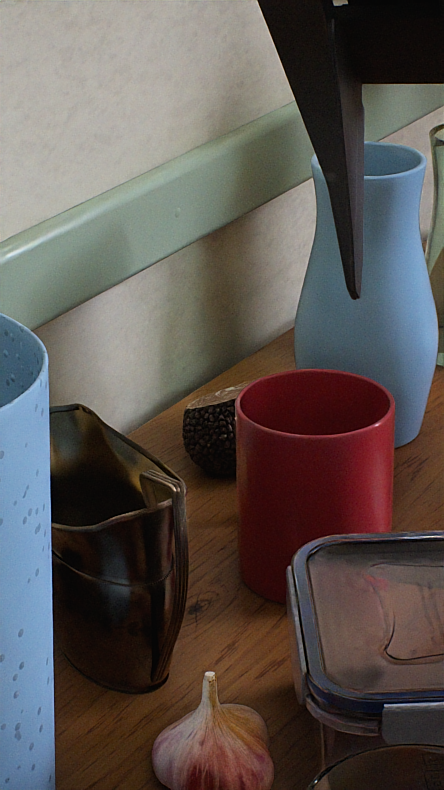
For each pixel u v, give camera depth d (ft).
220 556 3.310
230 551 3.325
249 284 4.187
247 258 4.154
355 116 2.087
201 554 3.317
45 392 2.381
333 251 3.508
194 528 3.401
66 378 3.680
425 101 4.577
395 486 3.530
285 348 4.109
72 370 3.691
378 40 2.061
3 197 3.389
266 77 4.050
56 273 3.475
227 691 2.936
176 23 3.721
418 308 3.544
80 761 2.781
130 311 3.814
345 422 3.266
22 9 3.315
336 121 1.987
